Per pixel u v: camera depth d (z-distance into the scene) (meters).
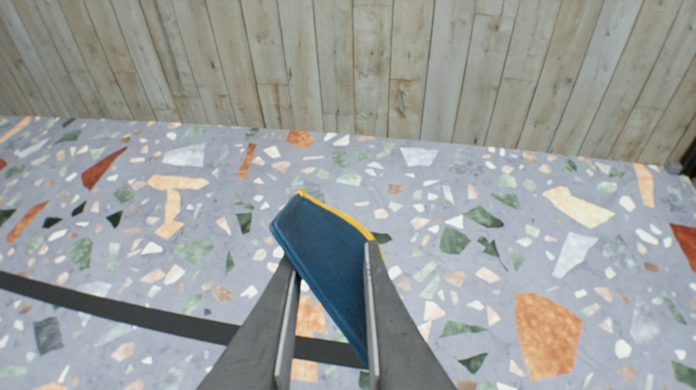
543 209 0.542
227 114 0.670
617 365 0.384
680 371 0.371
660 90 0.507
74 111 0.716
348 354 0.407
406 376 0.098
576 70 0.514
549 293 0.450
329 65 0.573
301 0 0.506
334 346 0.414
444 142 0.645
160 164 0.623
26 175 0.614
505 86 0.553
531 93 0.553
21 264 0.485
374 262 0.141
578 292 0.449
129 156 0.639
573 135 0.592
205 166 0.616
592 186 0.572
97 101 0.689
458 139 0.636
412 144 0.644
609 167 0.601
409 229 0.523
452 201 0.556
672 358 0.382
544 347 0.405
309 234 0.150
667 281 0.451
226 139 0.663
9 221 0.540
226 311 0.443
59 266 0.484
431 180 0.585
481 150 0.632
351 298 0.147
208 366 0.398
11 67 0.652
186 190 0.580
